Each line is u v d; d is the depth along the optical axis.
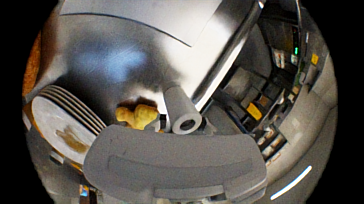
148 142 0.078
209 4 0.076
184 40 0.110
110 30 0.071
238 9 0.086
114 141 0.069
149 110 0.152
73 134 0.092
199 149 0.078
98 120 0.119
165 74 0.143
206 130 0.129
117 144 0.067
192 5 0.076
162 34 0.103
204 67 0.156
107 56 0.092
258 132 2.222
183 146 0.080
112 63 0.102
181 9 0.078
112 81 0.118
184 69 0.148
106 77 0.110
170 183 0.050
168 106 0.131
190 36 0.108
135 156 0.062
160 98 0.168
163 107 0.183
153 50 0.114
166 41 0.111
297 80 0.818
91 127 0.094
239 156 0.070
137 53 0.108
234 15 0.096
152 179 0.051
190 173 0.059
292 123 1.194
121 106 0.150
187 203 1.297
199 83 0.174
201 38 0.120
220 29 0.115
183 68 0.146
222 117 1.193
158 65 0.130
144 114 0.145
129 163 0.057
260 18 0.587
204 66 0.154
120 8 0.052
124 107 0.138
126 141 0.073
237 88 1.338
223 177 0.055
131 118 0.143
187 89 0.174
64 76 0.064
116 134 0.076
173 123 0.108
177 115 0.108
